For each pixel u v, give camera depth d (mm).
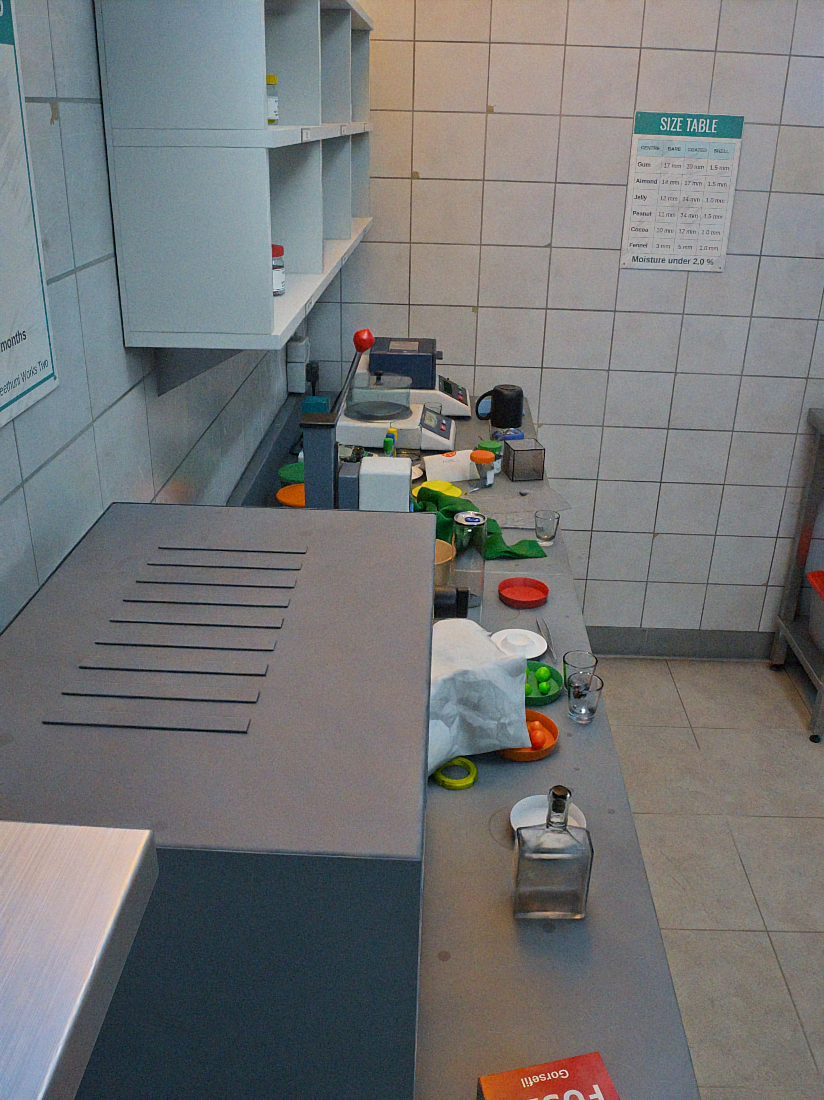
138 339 1187
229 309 1168
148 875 362
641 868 1069
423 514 972
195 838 534
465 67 2472
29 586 940
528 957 952
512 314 2745
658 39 2425
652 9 2396
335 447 1385
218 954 560
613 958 952
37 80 901
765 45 2420
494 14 2416
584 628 1573
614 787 1200
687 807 2516
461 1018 884
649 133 2521
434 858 1079
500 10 2411
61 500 1014
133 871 348
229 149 1088
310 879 531
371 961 558
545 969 938
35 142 906
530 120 2522
